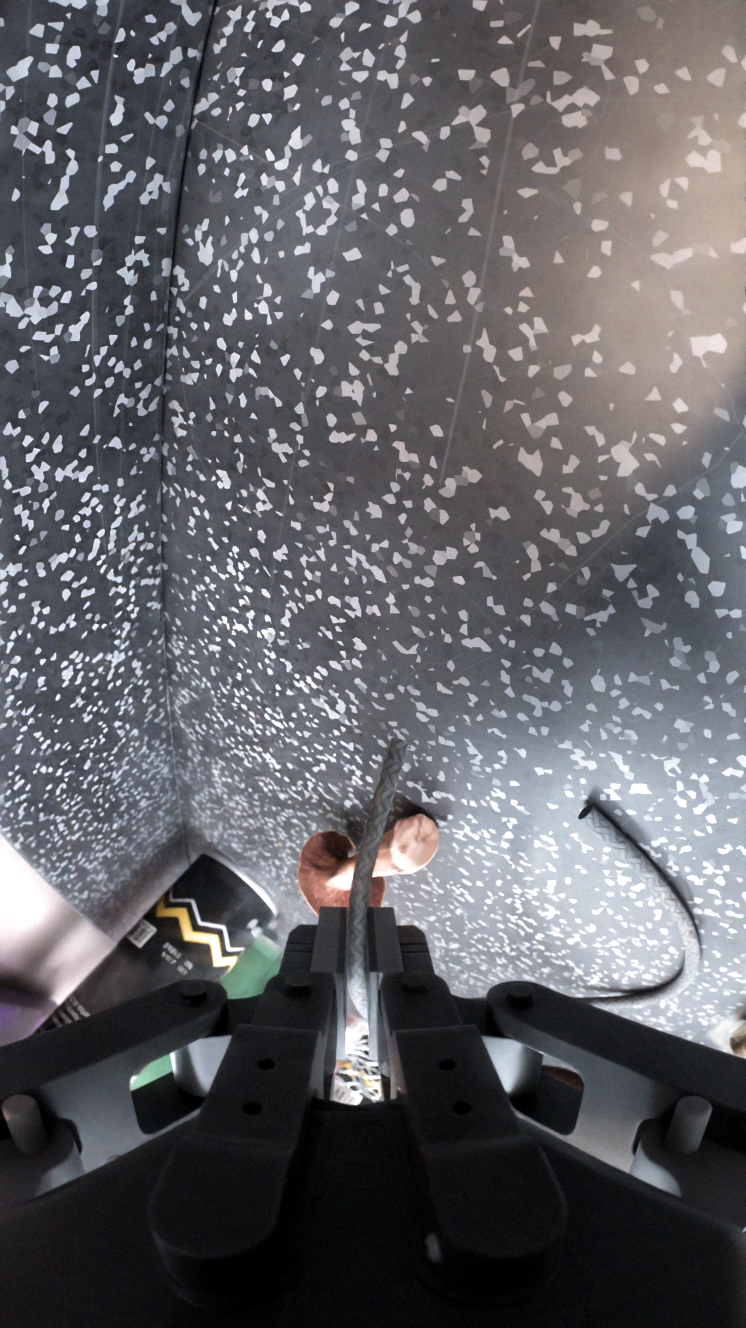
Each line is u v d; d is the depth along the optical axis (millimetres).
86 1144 58
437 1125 51
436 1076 60
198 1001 84
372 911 130
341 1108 61
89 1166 57
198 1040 79
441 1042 68
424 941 121
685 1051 64
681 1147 50
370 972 100
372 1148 53
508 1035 81
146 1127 69
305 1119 54
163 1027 75
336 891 188
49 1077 57
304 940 121
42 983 327
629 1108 61
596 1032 73
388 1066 88
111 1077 64
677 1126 51
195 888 321
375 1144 53
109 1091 63
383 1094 84
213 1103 53
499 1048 81
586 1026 75
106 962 286
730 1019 147
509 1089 80
